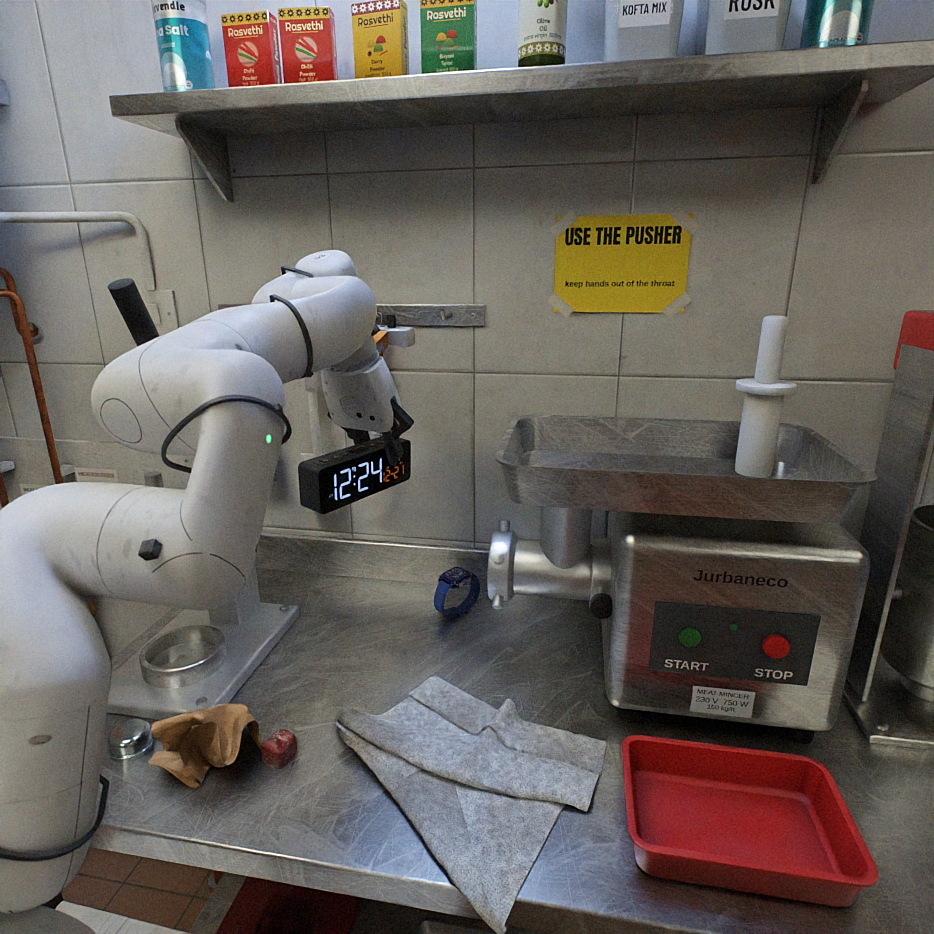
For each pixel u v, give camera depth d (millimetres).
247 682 924
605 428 949
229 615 1031
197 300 1137
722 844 654
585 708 863
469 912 621
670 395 1029
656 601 756
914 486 754
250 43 890
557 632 1044
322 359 617
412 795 701
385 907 1262
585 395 1056
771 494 686
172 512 411
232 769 763
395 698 887
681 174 926
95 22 1019
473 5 824
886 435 822
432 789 721
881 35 831
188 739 736
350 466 858
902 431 783
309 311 595
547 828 675
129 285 759
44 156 1107
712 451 923
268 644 987
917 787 728
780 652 738
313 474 819
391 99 814
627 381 1035
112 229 1125
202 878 1573
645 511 727
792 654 743
